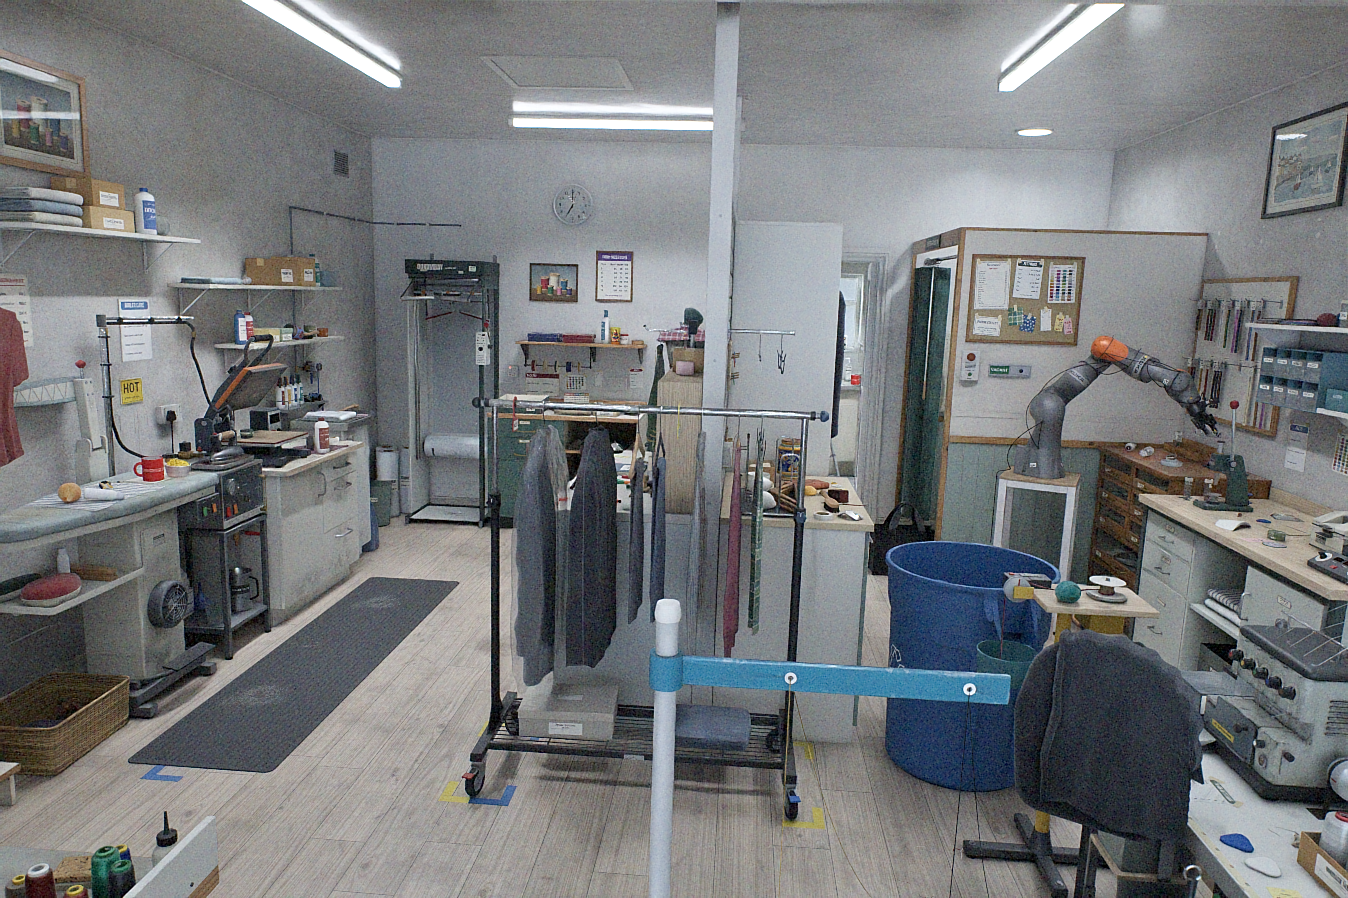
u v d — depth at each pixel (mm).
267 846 2866
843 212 6678
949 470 5433
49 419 3786
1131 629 4504
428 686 4047
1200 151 5233
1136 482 4829
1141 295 5188
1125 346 4734
